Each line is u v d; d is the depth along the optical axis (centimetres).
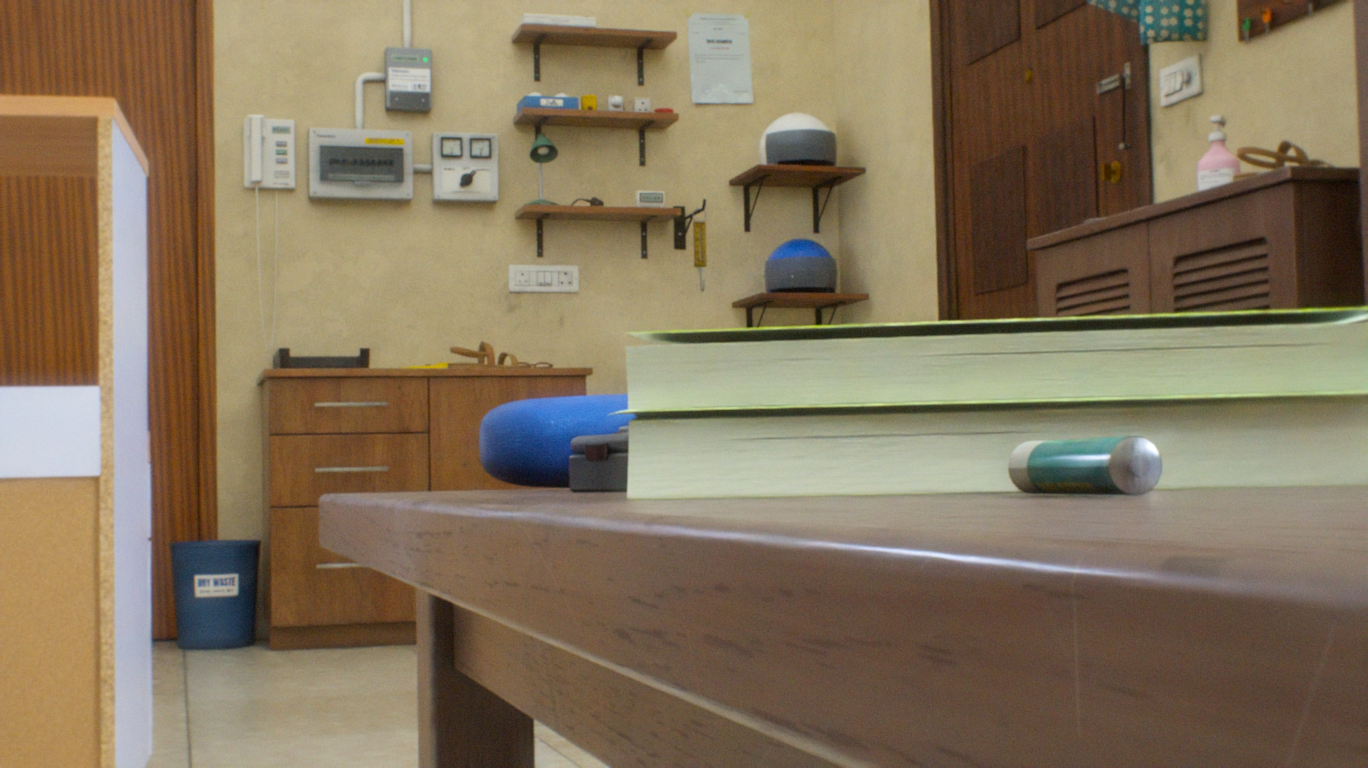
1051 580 13.3
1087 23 425.1
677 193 569.8
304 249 535.8
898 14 535.5
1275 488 36.9
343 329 537.7
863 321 564.3
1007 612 14.0
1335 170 290.9
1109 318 40.2
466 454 500.7
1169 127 390.5
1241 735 10.9
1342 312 40.1
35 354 519.8
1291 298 290.6
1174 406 40.0
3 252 518.9
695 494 40.8
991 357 40.3
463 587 40.4
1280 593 10.6
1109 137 415.5
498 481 502.8
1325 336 39.2
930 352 40.5
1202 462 39.7
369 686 399.5
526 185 556.0
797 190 581.4
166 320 530.6
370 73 541.9
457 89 551.6
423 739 76.7
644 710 44.4
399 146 539.3
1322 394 38.7
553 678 55.1
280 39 537.2
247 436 528.1
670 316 566.9
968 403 40.7
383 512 55.8
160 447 528.2
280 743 315.1
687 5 574.2
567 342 557.0
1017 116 460.6
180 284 532.3
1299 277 289.8
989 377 40.4
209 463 524.6
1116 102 412.3
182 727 338.6
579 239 559.9
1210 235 313.1
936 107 505.5
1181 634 11.6
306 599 486.2
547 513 31.7
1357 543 11.9
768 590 19.6
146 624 258.6
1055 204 440.1
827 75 586.6
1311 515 18.2
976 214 483.3
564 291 556.7
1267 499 26.4
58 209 523.8
